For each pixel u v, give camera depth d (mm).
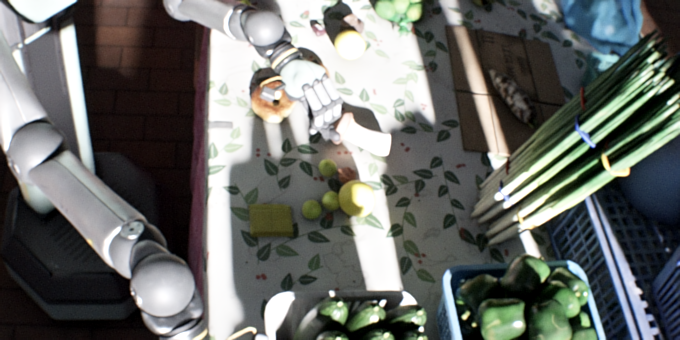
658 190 1208
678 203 1201
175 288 780
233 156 1397
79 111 1772
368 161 1453
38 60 1514
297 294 1074
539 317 1031
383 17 1728
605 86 1161
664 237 1254
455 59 1687
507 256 1373
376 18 1737
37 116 1005
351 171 1390
